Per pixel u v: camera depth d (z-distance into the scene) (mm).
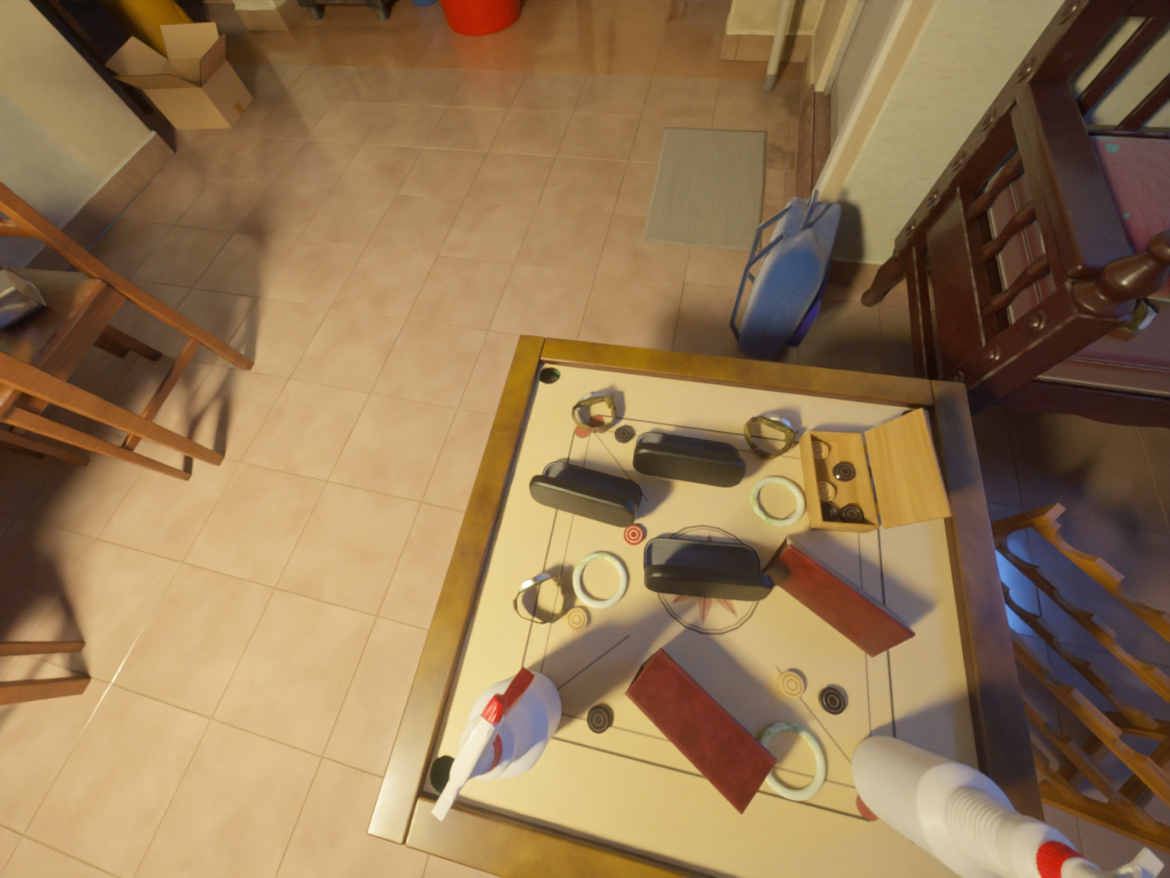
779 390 696
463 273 1543
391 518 1182
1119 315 588
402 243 1634
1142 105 798
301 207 1775
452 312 1471
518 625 589
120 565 1192
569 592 601
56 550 1227
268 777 956
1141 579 972
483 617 597
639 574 603
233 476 1278
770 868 466
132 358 1507
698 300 1404
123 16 2184
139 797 960
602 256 1520
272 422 1346
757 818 484
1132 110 814
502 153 1811
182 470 1301
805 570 540
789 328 1121
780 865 467
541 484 587
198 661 1070
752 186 1588
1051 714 886
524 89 1996
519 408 712
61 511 1278
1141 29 716
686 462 592
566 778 514
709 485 623
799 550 538
